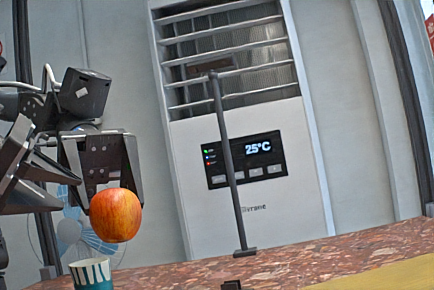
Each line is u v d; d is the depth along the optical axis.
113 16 1.938
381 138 1.754
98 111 0.692
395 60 1.199
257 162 1.505
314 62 1.808
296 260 1.006
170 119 1.593
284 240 1.481
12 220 1.957
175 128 1.552
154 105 1.889
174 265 1.226
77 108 0.675
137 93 1.902
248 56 1.738
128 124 1.900
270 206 1.494
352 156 1.767
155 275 1.125
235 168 1.513
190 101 1.844
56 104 0.707
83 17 1.958
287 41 1.571
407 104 1.164
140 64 1.907
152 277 1.104
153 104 1.890
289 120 1.500
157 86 1.589
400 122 1.650
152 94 1.893
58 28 1.974
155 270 1.194
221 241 1.509
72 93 0.677
